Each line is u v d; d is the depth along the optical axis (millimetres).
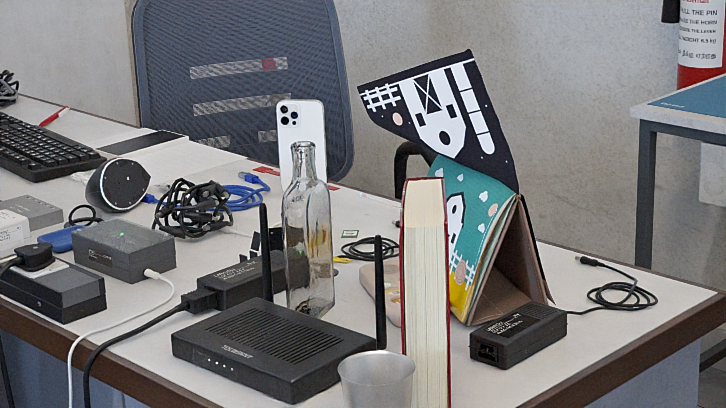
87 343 1452
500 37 3251
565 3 3080
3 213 1618
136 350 1429
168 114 2590
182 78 2597
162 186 1969
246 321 1420
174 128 2621
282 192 1944
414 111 1500
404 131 1529
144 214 1870
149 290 1594
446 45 3390
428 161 2468
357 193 1926
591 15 3036
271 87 2666
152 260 1630
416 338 1210
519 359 1361
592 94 3092
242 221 1825
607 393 1371
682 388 1530
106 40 2945
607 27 3012
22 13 2779
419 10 3427
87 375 1424
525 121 3263
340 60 2670
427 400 1234
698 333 1488
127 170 1886
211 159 2122
